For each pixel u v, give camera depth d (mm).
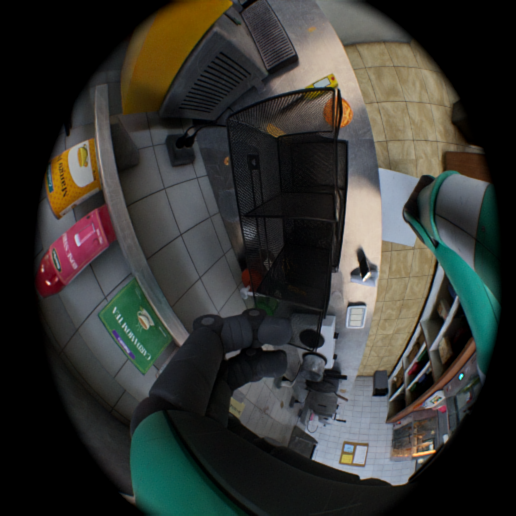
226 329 80
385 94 443
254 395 675
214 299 514
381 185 673
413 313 1107
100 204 158
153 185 300
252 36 174
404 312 1183
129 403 169
